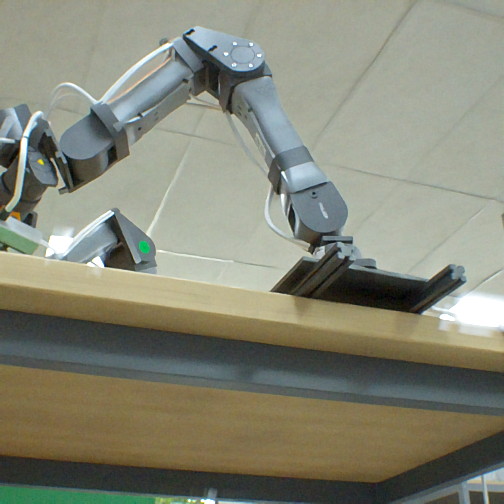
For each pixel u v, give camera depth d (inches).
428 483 53.92
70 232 182.51
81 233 53.62
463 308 226.15
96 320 30.90
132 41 125.96
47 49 127.16
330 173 161.72
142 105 39.52
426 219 179.17
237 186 165.69
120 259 58.11
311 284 31.62
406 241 188.44
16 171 37.18
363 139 151.08
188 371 31.37
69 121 144.69
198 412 42.59
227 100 41.26
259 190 167.24
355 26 123.68
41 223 178.47
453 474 51.25
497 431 47.42
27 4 117.99
